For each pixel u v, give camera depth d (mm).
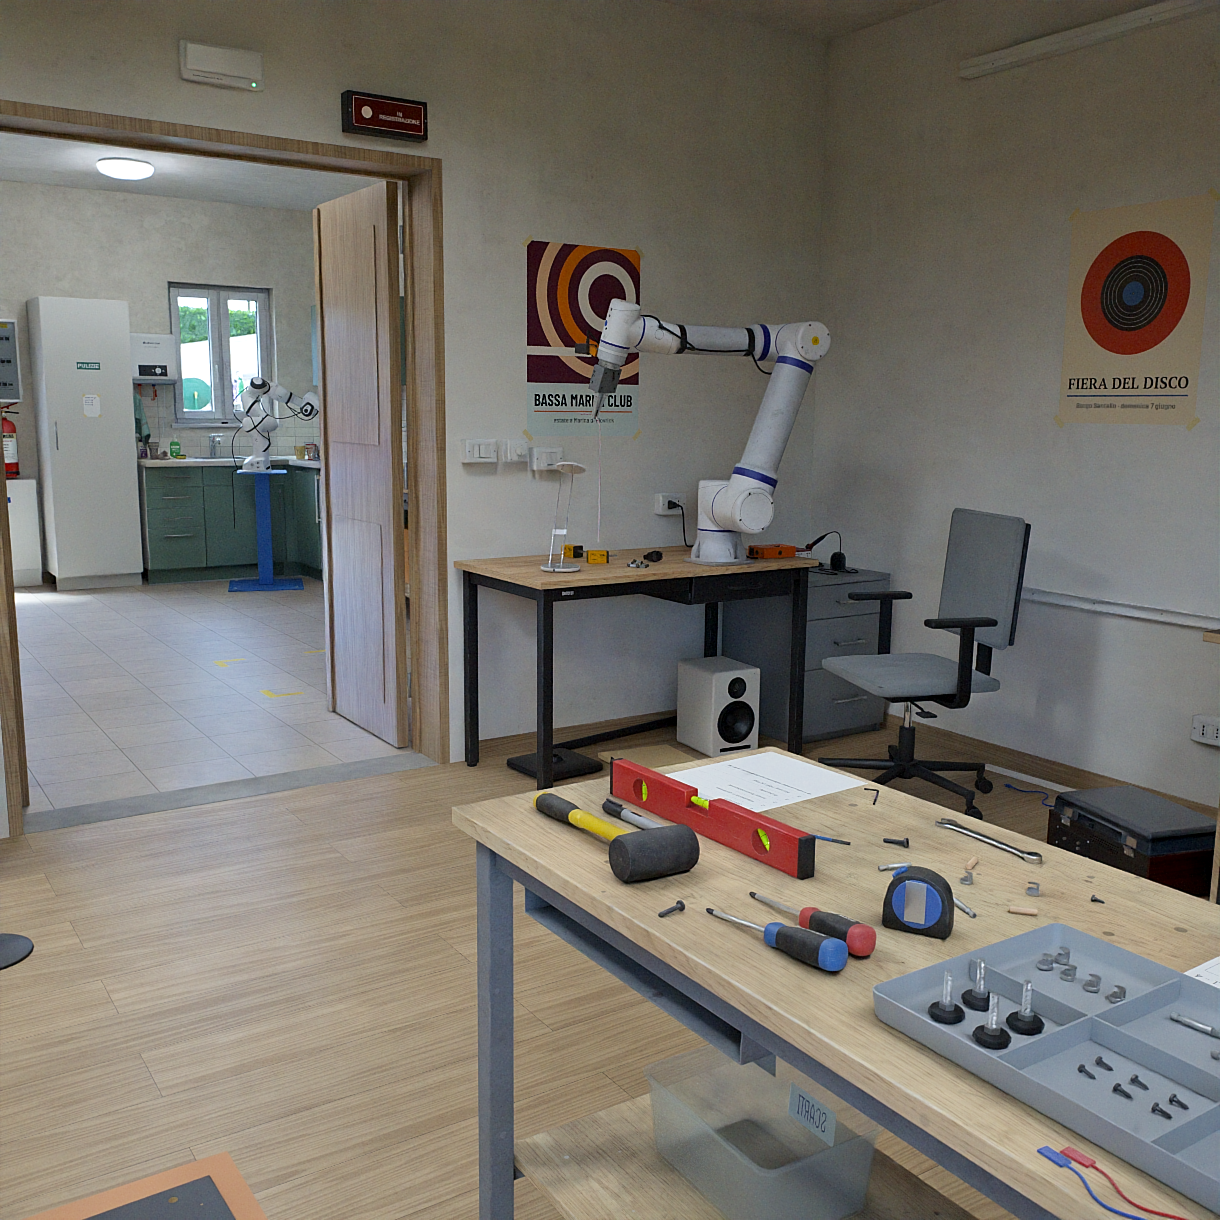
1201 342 3788
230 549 9009
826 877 1474
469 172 4210
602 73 4440
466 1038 2549
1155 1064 1043
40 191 8501
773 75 4865
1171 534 3924
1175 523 3910
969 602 4099
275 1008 2669
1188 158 3776
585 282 4527
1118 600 4103
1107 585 4133
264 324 9573
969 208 4479
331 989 2757
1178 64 3778
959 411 4595
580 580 3939
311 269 9621
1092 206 4062
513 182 4307
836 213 5041
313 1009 2666
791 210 5016
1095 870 1506
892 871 1495
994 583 3952
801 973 1223
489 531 4457
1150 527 3983
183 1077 2394
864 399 4997
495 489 4446
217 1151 2160
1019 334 4343
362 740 4799
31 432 8689
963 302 4537
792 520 5269
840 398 5111
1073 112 4092
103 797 4080
